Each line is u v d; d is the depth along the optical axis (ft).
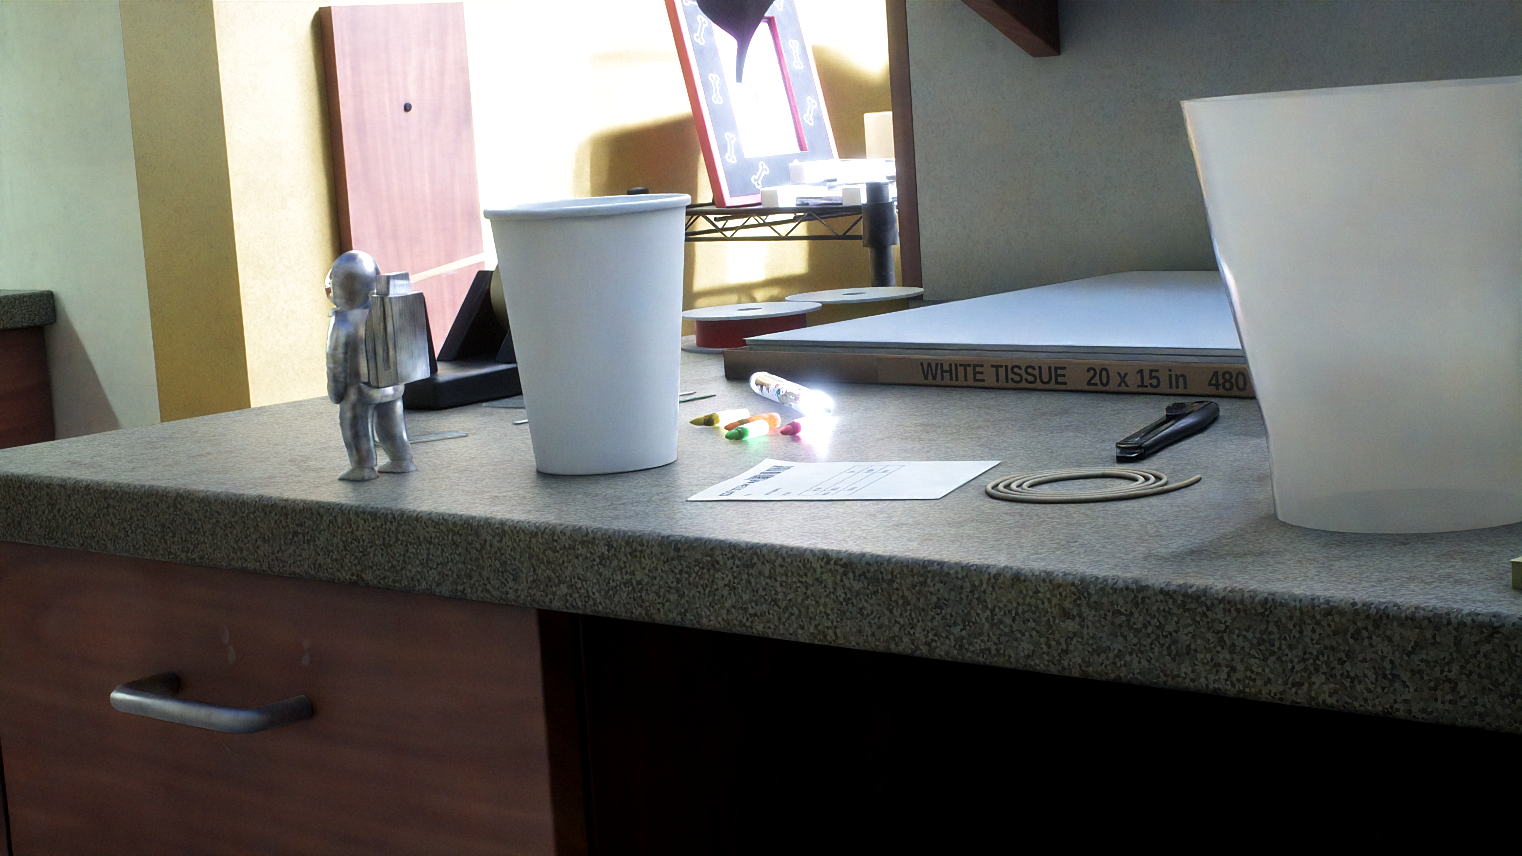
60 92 8.576
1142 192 5.692
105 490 3.962
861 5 10.141
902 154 6.131
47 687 4.277
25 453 4.369
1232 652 2.624
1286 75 5.412
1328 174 2.750
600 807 3.523
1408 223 2.738
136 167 8.347
